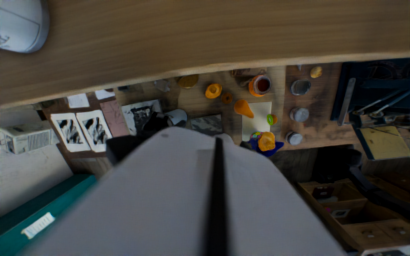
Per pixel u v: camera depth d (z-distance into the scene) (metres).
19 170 1.207
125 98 0.493
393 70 0.313
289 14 0.079
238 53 0.091
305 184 1.620
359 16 0.076
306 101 0.552
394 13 0.073
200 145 0.064
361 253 0.819
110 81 0.103
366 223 0.984
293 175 1.621
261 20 0.082
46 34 0.088
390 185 1.326
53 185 1.501
